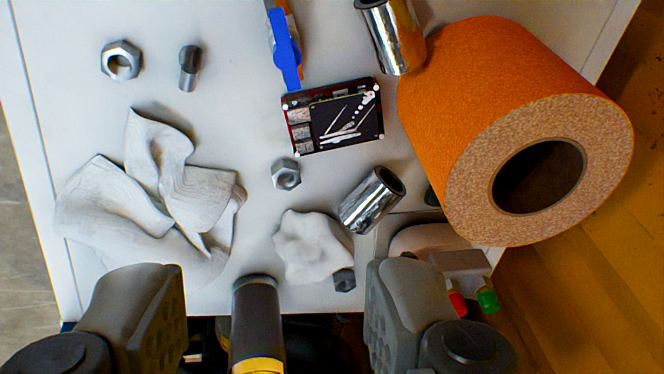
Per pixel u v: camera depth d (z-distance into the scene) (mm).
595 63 511
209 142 499
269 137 507
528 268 818
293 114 466
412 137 457
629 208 593
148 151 460
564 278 750
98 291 76
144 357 67
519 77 364
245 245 601
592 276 693
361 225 543
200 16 418
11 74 425
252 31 434
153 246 506
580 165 392
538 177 435
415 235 596
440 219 621
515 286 823
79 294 611
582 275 713
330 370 1270
